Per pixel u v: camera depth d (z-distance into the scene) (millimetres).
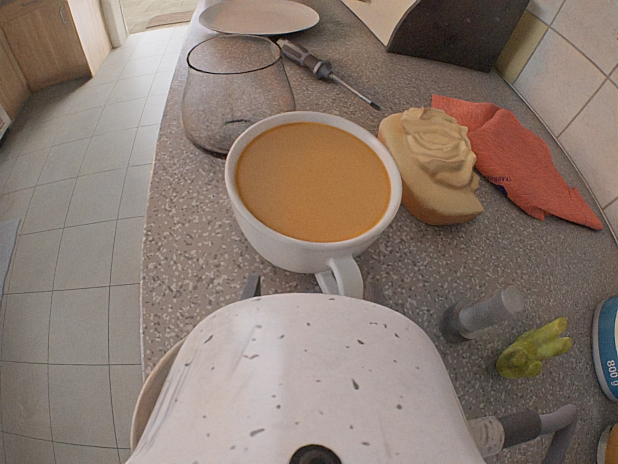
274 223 136
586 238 267
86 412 750
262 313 61
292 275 196
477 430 51
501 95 401
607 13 195
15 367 735
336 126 174
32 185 1160
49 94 1557
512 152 286
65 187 1190
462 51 393
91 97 1558
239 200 133
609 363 166
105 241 1096
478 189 266
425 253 219
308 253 131
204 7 423
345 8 487
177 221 202
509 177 259
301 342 53
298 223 138
